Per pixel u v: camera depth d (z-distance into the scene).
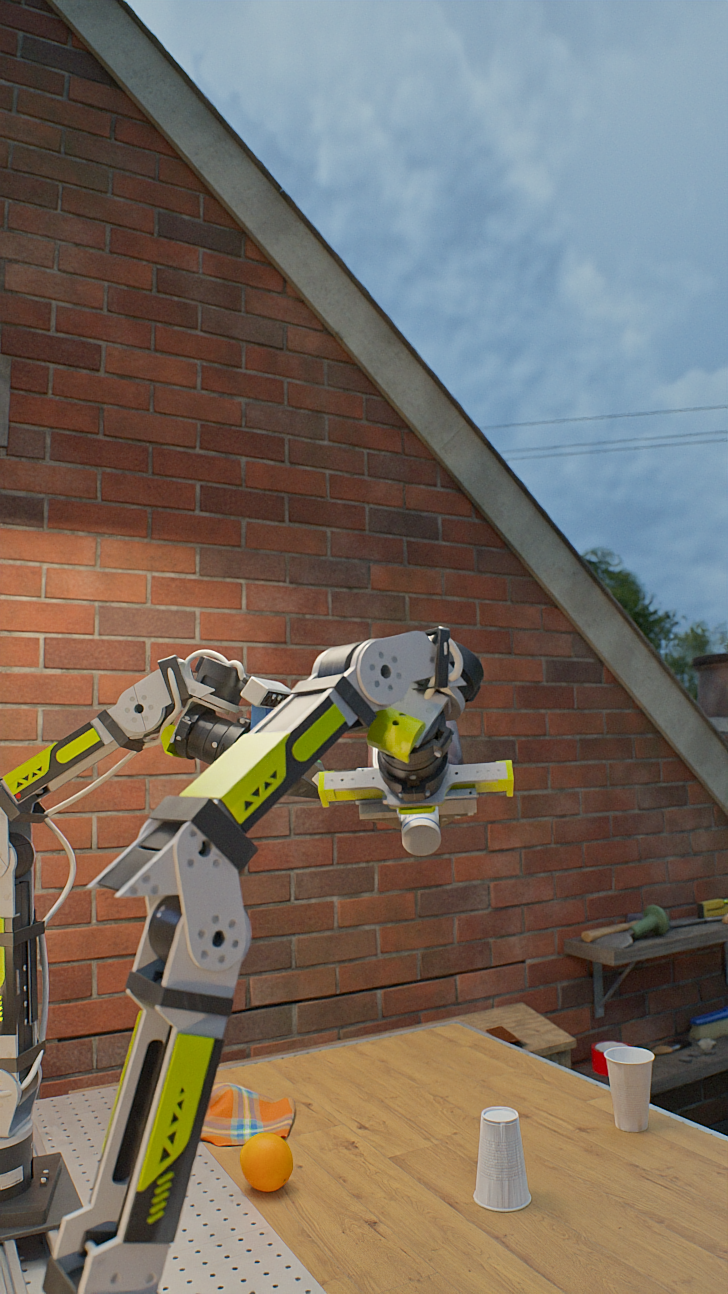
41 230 1.854
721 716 3.012
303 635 2.045
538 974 2.261
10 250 1.815
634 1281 0.822
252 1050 1.857
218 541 1.969
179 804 0.616
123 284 1.935
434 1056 1.510
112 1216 0.571
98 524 1.839
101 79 1.967
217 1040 0.575
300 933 1.952
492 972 2.190
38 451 1.794
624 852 2.462
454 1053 1.522
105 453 1.866
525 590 2.399
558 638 2.437
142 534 1.884
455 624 2.273
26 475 1.778
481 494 2.339
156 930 0.601
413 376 2.276
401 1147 1.150
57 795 1.729
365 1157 1.122
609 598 2.523
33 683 1.733
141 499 1.892
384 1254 0.890
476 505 2.343
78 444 1.839
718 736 2.680
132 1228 0.524
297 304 2.153
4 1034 0.939
